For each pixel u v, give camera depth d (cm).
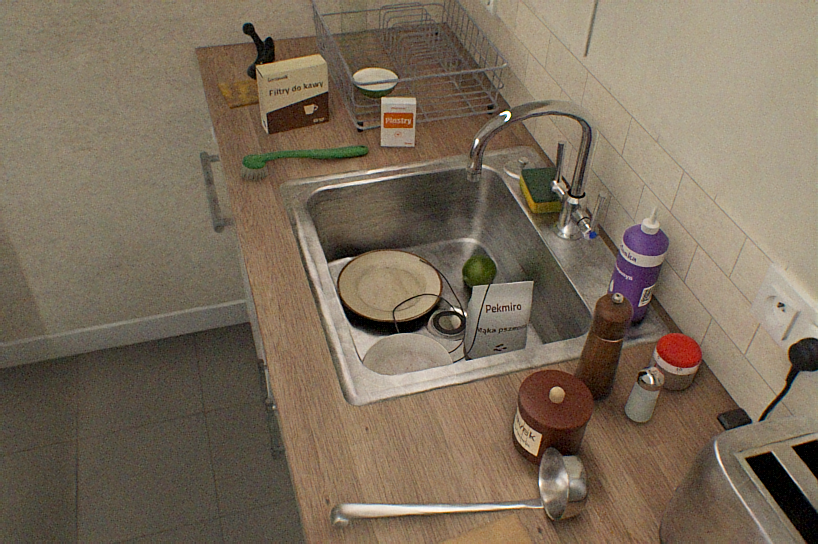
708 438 105.7
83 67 178.4
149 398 221.1
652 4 58.1
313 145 154.5
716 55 52.3
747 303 104.0
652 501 98.3
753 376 105.5
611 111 128.4
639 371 103.5
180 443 210.4
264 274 126.7
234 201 140.6
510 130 160.8
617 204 131.7
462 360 137.0
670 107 58.2
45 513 194.3
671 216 117.2
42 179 193.6
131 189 202.6
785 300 94.7
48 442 209.4
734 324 107.4
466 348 135.2
